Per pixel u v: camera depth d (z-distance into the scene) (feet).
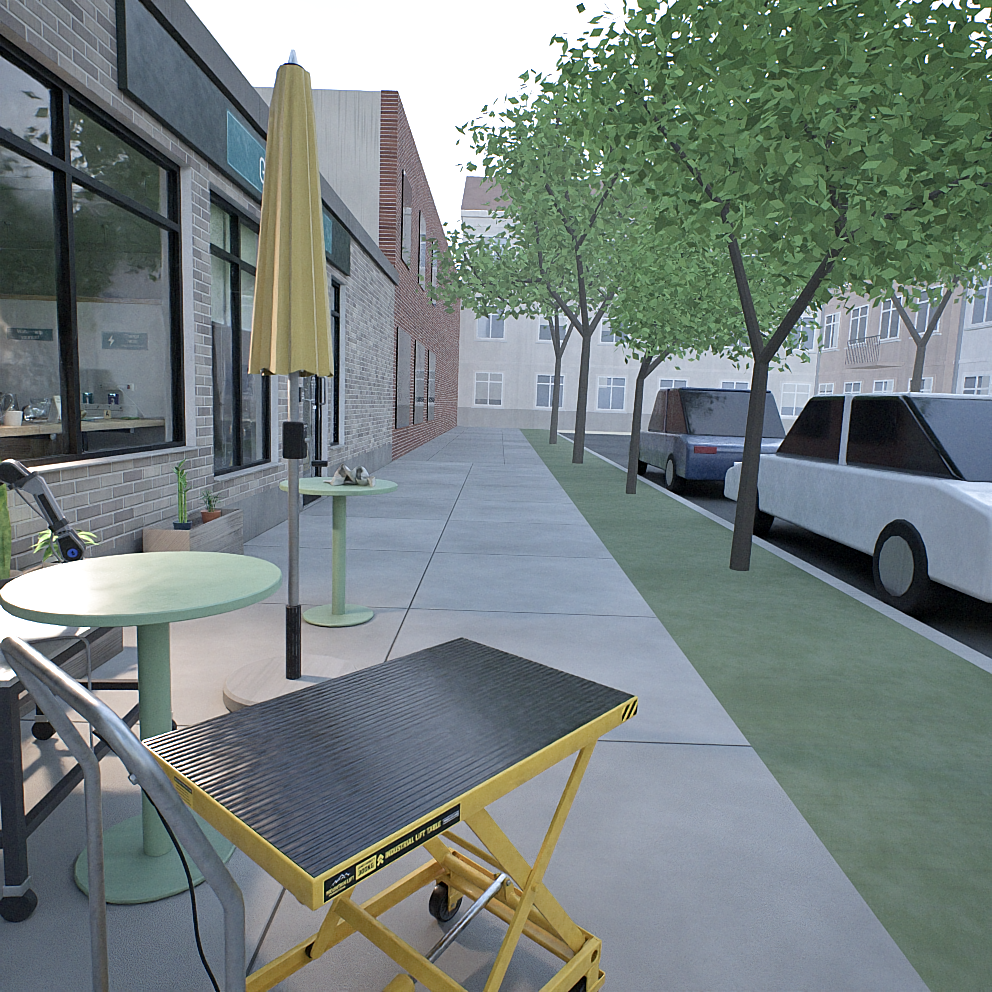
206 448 15.639
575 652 11.021
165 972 4.680
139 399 15.328
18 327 15.144
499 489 31.339
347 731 3.713
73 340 10.995
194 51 13.947
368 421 34.903
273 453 20.759
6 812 4.942
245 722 3.774
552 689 4.353
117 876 5.489
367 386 34.309
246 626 11.687
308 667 9.420
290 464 8.678
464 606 13.276
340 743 3.578
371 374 35.254
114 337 15.148
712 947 5.071
